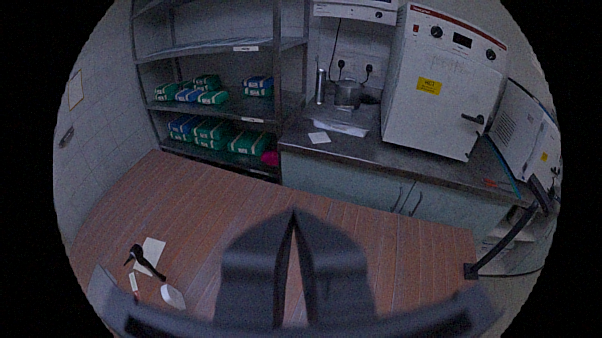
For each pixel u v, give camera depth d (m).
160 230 0.584
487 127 1.013
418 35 0.553
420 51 0.552
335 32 1.011
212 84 1.311
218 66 1.343
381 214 0.687
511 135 0.741
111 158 1.079
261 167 1.276
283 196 0.737
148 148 1.435
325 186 0.920
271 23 1.064
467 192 0.681
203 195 0.719
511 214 0.877
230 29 1.139
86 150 0.831
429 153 0.806
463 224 0.813
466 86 0.558
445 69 0.555
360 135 0.858
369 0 0.674
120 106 1.061
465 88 0.564
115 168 1.130
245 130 1.467
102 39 0.641
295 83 1.284
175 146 1.428
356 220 0.667
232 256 0.066
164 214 0.636
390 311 0.437
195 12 1.086
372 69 1.061
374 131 0.915
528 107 0.565
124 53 0.922
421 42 0.534
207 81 1.254
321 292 0.062
